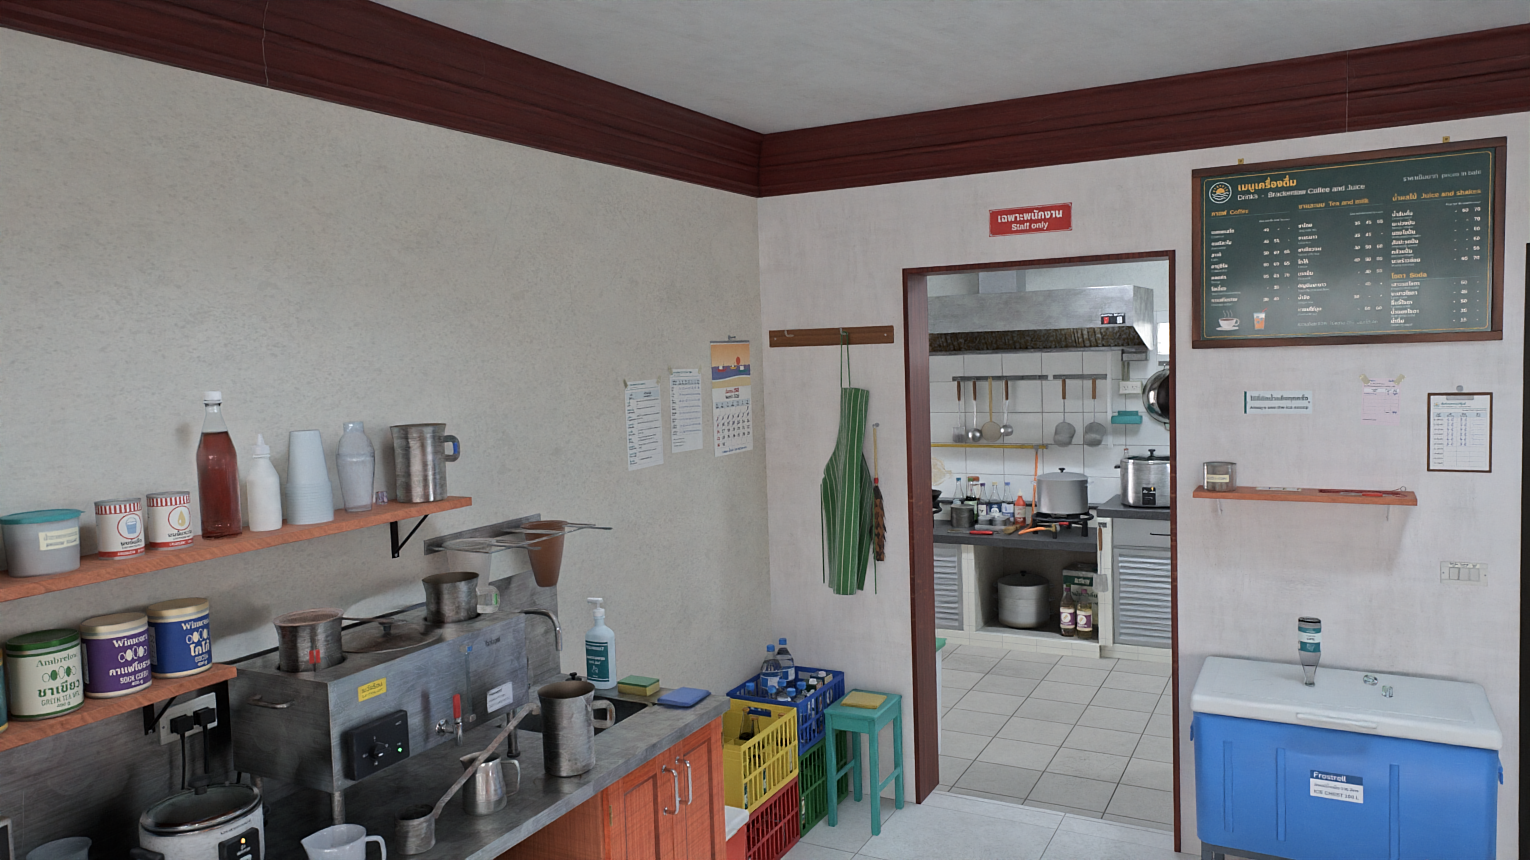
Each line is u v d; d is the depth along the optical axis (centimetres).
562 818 260.0
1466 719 296.0
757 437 437.1
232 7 227.4
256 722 220.5
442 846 214.1
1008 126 383.5
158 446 216.2
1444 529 334.0
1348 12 289.4
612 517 350.0
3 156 191.7
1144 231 367.6
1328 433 346.5
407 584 273.3
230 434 229.9
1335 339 341.8
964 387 694.3
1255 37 310.0
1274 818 315.3
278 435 240.2
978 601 644.0
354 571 258.7
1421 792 297.1
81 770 203.4
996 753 472.5
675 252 382.6
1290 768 311.9
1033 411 674.5
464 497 267.2
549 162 321.6
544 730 247.9
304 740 214.0
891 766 428.2
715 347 406.2
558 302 325.4
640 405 363.4
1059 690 553.7
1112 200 371.7
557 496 325.4
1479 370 326.5
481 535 295.8
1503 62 315.8
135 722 212.2
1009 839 391.6
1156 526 590.6
